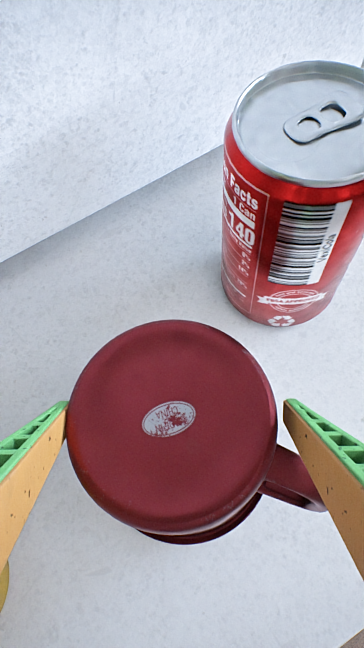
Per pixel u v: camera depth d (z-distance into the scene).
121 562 0.207
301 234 0.165
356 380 0.234
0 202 0.203
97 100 0.189
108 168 0.222
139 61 0.185
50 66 0.167
